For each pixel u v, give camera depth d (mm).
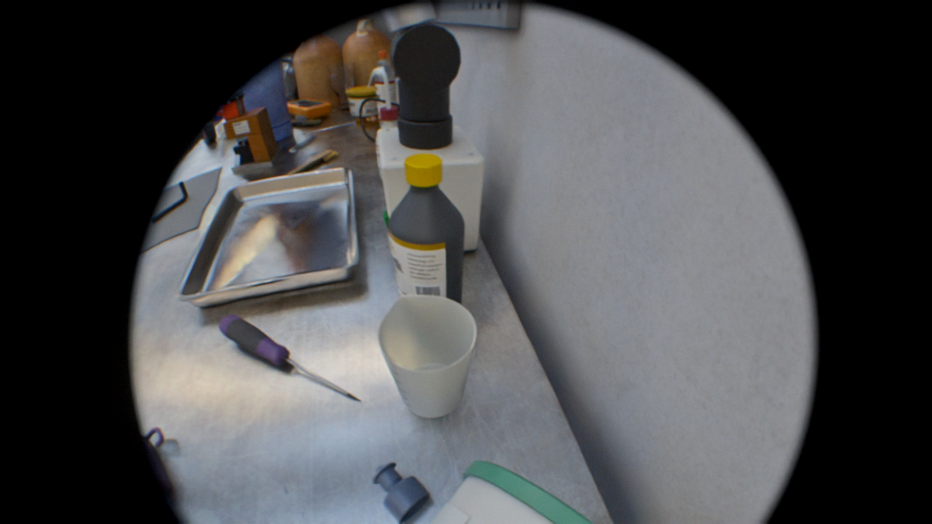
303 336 324
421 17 238
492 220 487
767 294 123
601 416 281
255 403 271
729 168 126
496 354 325
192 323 324
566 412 350
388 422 271
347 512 223
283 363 295
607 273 239
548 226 317
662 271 185
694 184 149
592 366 282
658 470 214
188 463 229
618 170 203
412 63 269
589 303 270
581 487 246
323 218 467
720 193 135
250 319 334
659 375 202
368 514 223
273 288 350
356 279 385
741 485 146
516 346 334
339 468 243
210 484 222
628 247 210
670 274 179
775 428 125
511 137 360
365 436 261
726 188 131
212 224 405
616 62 173
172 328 317
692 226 157
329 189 530
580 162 242
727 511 155
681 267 170
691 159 146
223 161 632
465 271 408
